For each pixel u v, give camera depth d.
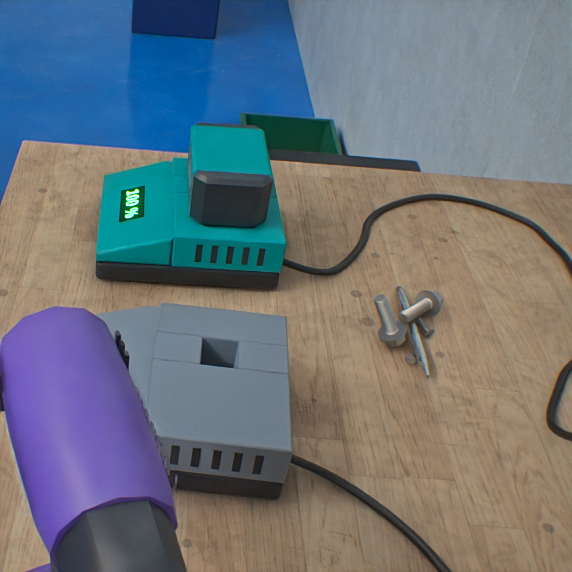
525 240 0.921
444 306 0.819
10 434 0.385
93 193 0.940
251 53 3.595
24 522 0.593
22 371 0.390
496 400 0.720
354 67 2.548
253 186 0.759
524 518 0.624
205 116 3.102
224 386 0.624
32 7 3.855
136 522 0.326
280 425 0.597
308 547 0.592
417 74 1.904
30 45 3.512
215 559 0.579
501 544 0.604
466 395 0.723
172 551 0.326
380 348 0.764
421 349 0.744
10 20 3.714
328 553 0.589
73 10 3.858
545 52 1.267
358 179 1.002
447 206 0.966
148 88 3.259
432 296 0.784
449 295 0.833
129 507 0.331
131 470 0.340
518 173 1.329
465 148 1.568
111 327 0.690
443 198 0.973
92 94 3.186
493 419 0.702
